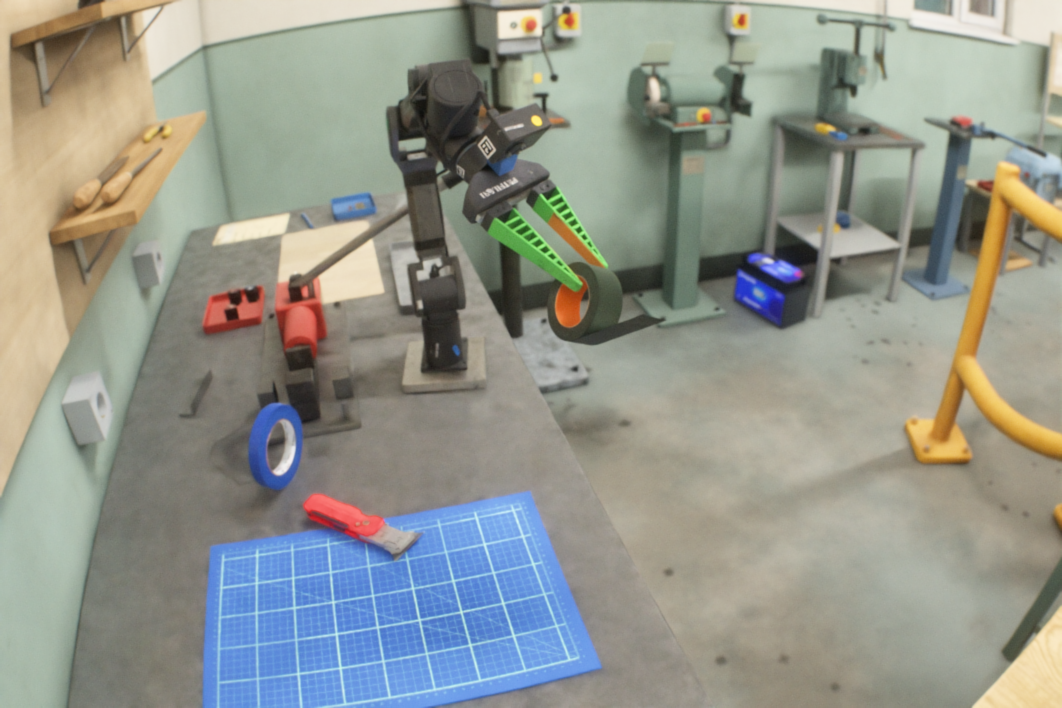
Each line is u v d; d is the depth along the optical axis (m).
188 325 1.397
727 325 3.134
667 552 2.018
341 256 1.247
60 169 0.876
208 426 1.094
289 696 0.670
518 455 1.031
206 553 0.852
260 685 0.679
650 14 2.751
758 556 1.979
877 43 3.123
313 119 2.562
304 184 2.679
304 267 1.616
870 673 1.578
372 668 0.711
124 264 1.240
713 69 2.960
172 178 1.719
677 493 2.233
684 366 2.861
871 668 1.591
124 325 1.198
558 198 0.800
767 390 2.698
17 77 0.704
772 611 1.799
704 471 2.317
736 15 2.781
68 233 0.834
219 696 0.659
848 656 1.637
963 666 1.538
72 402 0.848
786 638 1.715
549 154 2.944
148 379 1.219
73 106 0.931
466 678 0.704
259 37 2.329
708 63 2.939
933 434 2.320
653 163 3.111
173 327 1.392
